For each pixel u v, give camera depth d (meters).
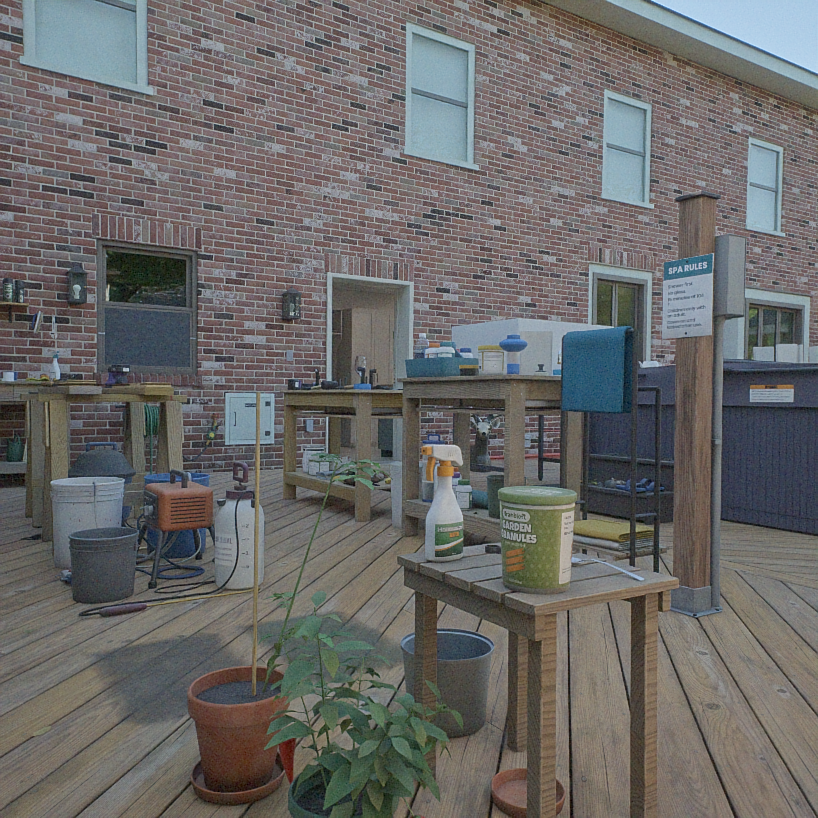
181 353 6.959
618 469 4.892
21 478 6.231
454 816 1.320
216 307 7.098
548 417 9.507
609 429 5.336
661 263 10.655
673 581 1.279
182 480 3.002
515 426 3.200
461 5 8.614
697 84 10.992
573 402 3.035
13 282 6.170
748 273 11.793
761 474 4.357
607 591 1.191
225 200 7.127
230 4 7.126
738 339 11.269
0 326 6.123
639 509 4.442
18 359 6.197
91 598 2.627
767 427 4.326
